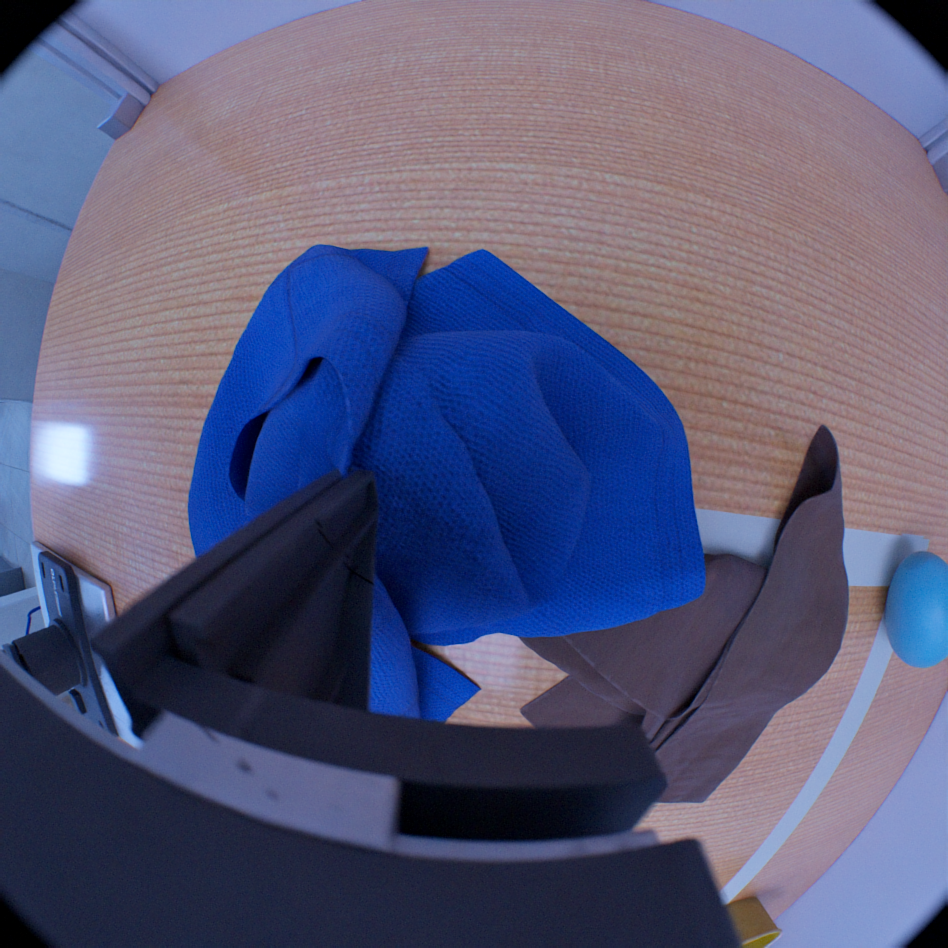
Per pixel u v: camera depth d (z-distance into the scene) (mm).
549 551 129
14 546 1295
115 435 190
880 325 130
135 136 174
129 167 176
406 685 133
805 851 160
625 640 147
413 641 175
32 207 409
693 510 148
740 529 153
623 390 135
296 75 154
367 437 103
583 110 141
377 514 100
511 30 136
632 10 120
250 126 161
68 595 189
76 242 189
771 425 147
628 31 126
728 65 119
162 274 177
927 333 122
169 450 184
